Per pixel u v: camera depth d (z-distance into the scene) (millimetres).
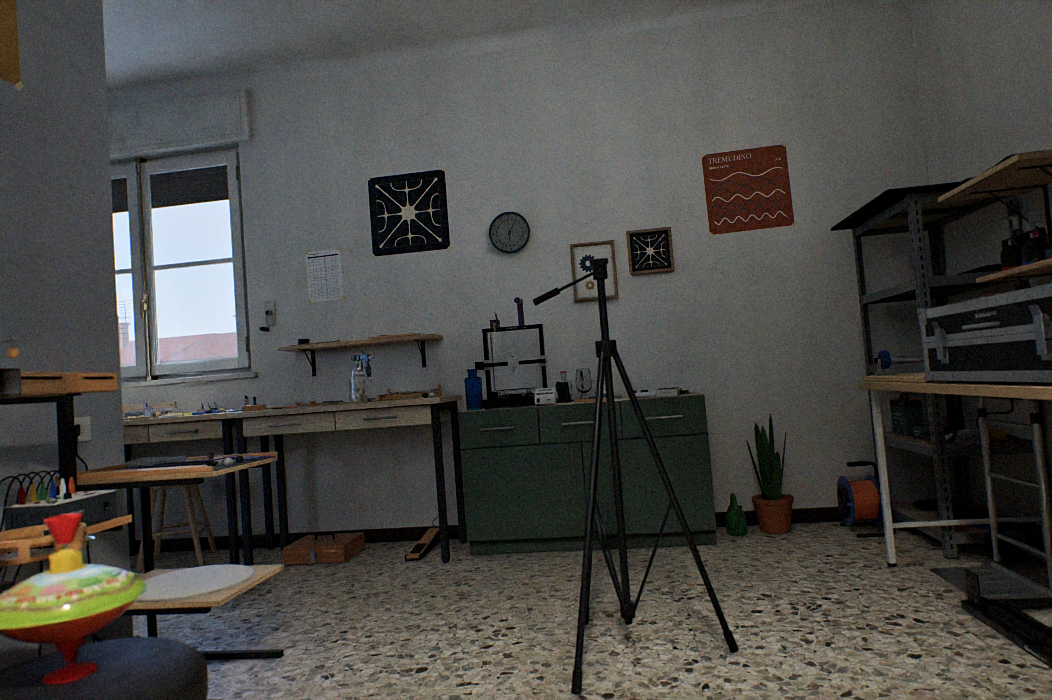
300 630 2498
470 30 3773
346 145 3992
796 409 3592
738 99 3690
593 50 3809
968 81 3079
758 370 3626
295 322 3997
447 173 3901
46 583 877
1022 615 1999
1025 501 2907
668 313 3701
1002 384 1819
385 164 3955
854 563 2796
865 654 1937
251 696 1969
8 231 1977
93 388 1737
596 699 1790
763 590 2549
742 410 3630
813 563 2839
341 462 3928
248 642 2414
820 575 2674
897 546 2995
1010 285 2886
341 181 3989
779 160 3648
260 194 4057
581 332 3763
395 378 3901
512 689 1886
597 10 3667
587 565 1885
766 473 3408
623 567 2041
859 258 3507
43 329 2071
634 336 3722
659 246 3707
